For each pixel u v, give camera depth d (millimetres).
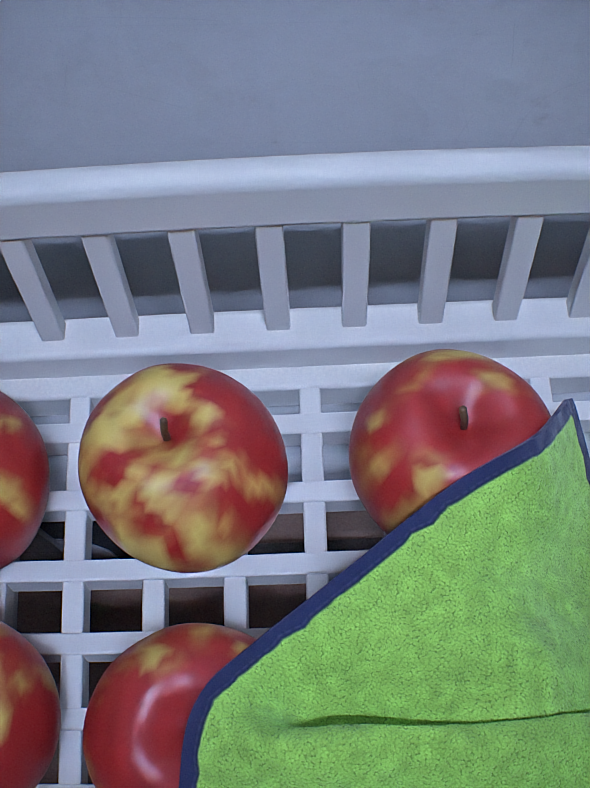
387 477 384
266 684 348
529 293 550
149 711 345
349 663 352
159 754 341
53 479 463
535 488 377
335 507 442
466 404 390
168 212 372
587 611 381
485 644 347
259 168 361
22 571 427
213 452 377
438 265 409
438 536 363
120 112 424
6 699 351
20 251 392
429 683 342
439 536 363
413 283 539
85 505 437
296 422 449
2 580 426
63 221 374
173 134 437
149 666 350
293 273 528
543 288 547
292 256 516
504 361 457
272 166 361
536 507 377
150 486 376
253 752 329
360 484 398
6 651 362
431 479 375
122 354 446
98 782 351
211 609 591
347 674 351
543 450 379
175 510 377
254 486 385
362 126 436
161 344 446
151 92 414
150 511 377
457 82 415
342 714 349
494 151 362
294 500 436
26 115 422
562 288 547
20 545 400
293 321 449
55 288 532
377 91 418
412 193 367
